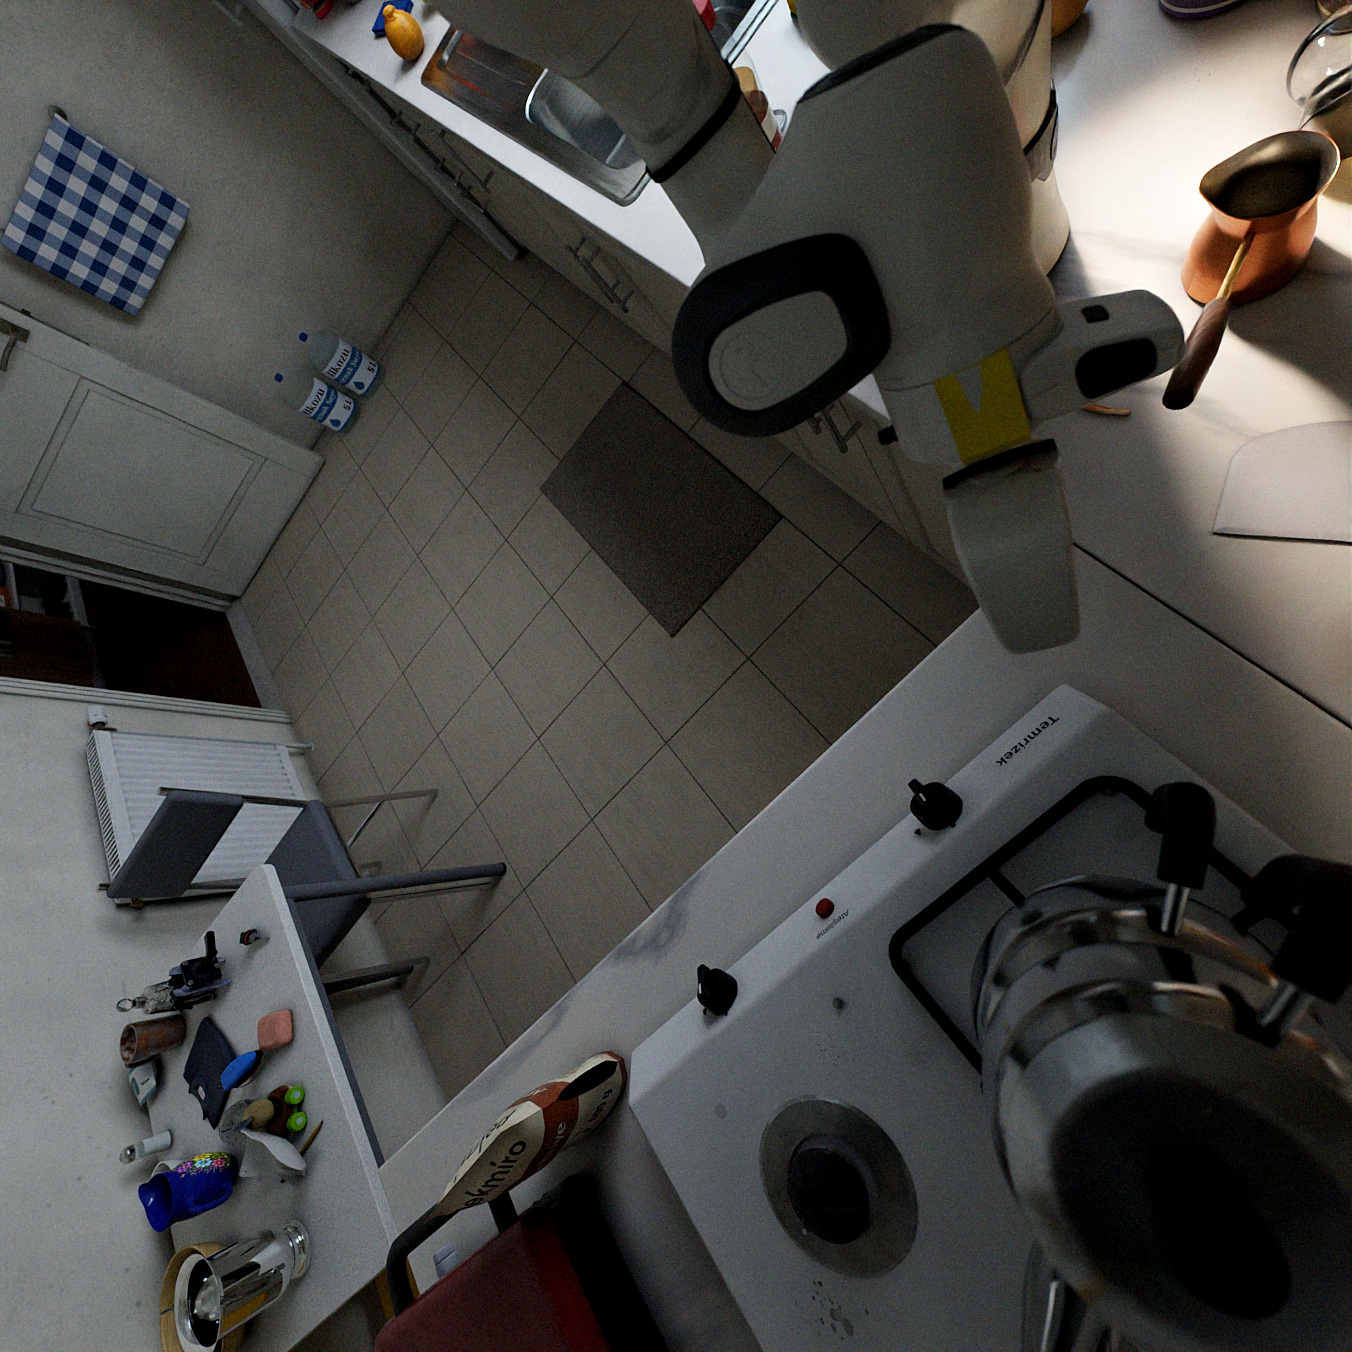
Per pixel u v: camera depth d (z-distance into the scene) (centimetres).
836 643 158.0
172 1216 115.4
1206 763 49.5
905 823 56.5
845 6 35.7
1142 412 55.4
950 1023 47.9
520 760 205.1
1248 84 55.2
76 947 162.8
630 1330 61.3
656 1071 61.5
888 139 26.0
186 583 300.2
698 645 178.1
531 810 199.4
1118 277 58.0
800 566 166.2
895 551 154.2
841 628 157.9
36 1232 123.8
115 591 400.5
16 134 191.7
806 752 157.5
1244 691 49.0
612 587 197.0
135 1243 131.5
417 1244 70.3
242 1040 132.6
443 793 220.8
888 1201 49.0
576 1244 64.6
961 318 29.7
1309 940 21.2
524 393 232.4
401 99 133.5
